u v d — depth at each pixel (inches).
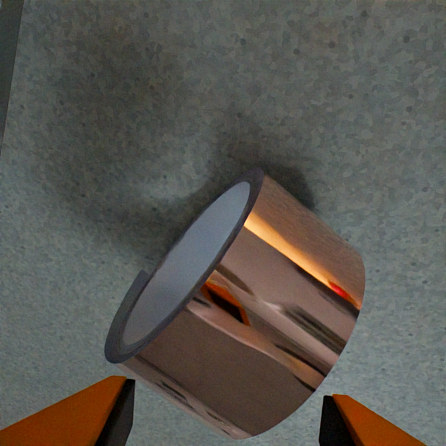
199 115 7.41
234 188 7.46
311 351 5.36
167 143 7.87
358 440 3.03
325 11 6.07
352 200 7.62
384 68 6.30
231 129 7.41
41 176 9.04
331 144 7.13
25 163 8.94
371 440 2.99
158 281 8.12
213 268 5.12
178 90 7.25
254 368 5.28
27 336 12.61
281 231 5.55
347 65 6.39
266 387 5.36
